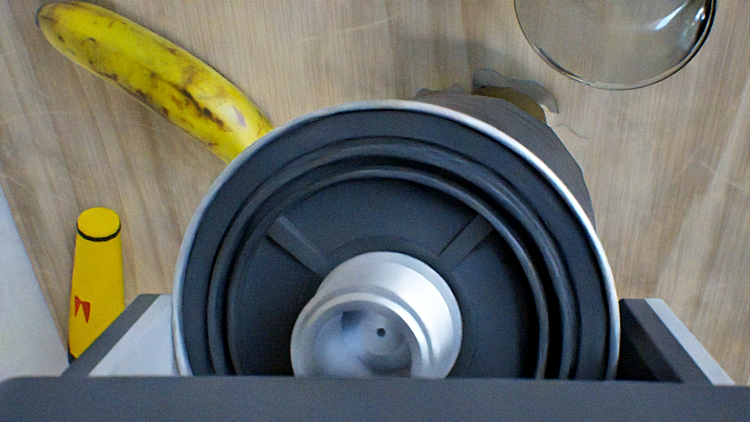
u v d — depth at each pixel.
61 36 0.526
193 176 0.598
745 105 0.398
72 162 0.649
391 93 0.482
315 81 0.501
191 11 0.513
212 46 0.521
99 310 0.689
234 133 0.509
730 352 0.482
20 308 0.769
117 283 0.683
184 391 0.103
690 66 0.399
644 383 0.104
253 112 0.514
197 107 0.505
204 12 0.509
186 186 0.607
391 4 0.449
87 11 0.523
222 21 0.506
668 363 0.137
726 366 0.489
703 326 0.480
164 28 0.530
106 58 0.513
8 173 0.694
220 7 0.501
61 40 0.527
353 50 0.477
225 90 0.509
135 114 0.587
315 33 0.481
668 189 0.440
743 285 0.453
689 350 0.142
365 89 0.488
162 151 0.597
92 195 0.662
